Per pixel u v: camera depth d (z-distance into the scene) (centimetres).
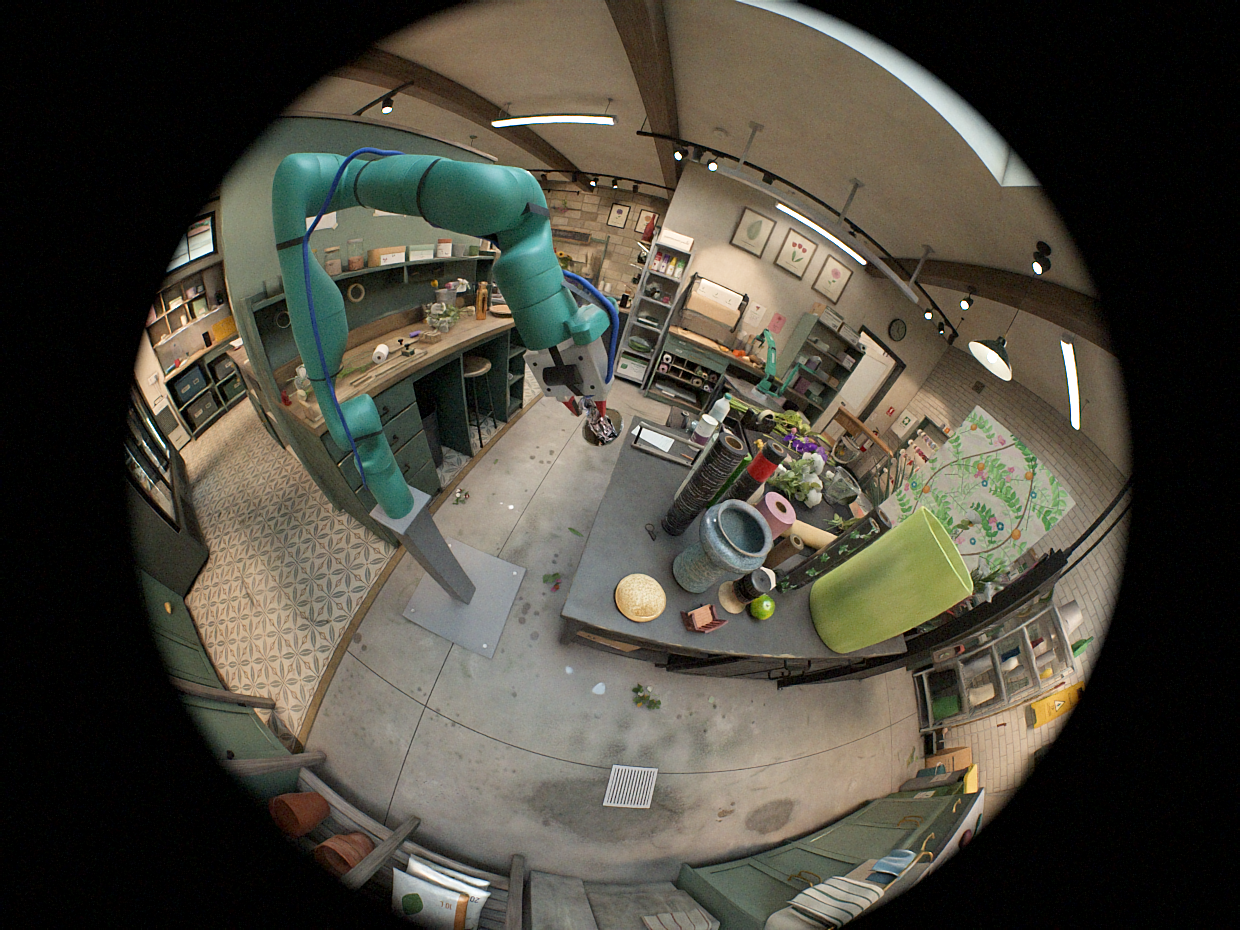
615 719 86.3
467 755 54.9
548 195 310.0
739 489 60.3
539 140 132.1
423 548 60.6
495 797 44.4
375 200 8.7
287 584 58.3
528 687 87.3
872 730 80.9
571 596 46.8
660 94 48.1
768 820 45.0
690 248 203.2
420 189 9.2
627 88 51.9
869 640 40.8
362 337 82.4
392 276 78.8
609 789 59.6
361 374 68.6
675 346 258.5
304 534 80.5
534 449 193.7
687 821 48.9
